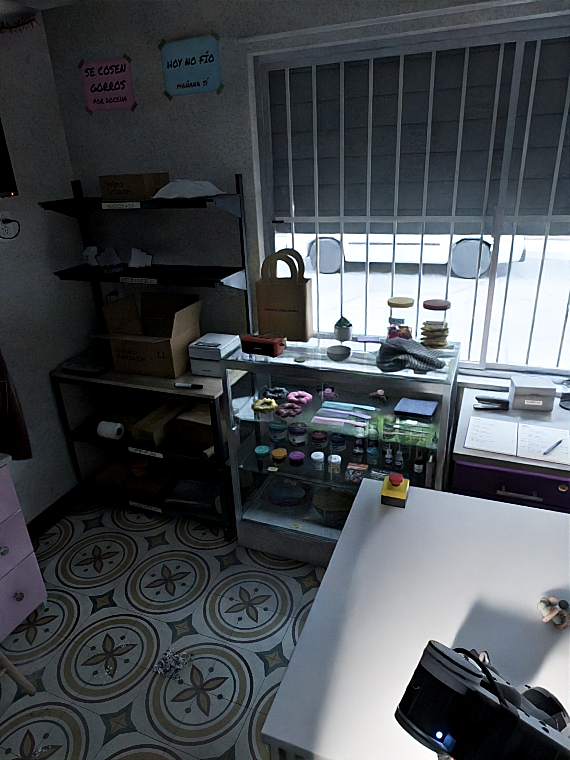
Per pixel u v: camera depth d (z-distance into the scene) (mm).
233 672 1865
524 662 994
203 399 2216
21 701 1803
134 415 2701
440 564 1238
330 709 928
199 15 2035
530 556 1248
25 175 2301
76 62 2312
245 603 2152
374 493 1507
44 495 2612
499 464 1672
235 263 2402
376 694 949
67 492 2757
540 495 1683
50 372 2511
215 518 2500
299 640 1063
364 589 1178
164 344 2301
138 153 2371
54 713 1757
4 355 2303
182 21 2069
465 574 1205
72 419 2735
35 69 2288
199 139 2234
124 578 2314
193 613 2117
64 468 2721
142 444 2510
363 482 1560
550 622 1073
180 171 2326
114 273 2364
